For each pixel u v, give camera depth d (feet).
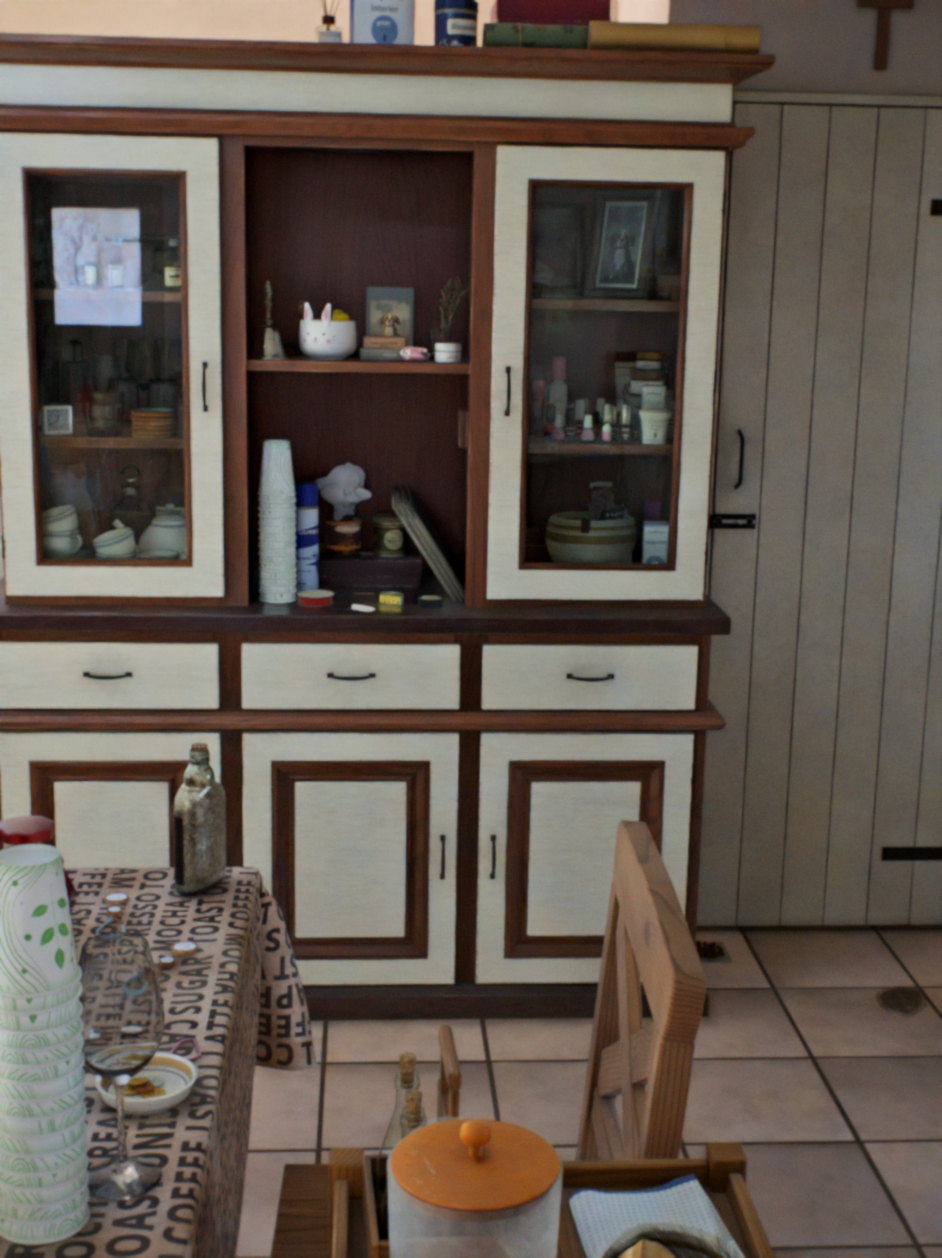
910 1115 10.546
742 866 13.315
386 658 11.214
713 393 11.078
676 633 11.206
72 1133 4.618
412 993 11.724
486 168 10.738
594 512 11.743
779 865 13.333
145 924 6.842
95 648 11.073
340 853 11.499
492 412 11.008
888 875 13.411
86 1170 4.761
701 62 10.466
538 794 11.499
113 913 6.908
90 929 6.781
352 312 12.156
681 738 11.468
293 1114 10.404
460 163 11.980
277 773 11.323
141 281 12.014
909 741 13.178
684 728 11.429
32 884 4.431
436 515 12.515
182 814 7.032
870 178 12.222
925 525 12.810
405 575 12.008
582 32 10.782
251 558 12.496
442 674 11.263
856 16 12.009
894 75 12.114
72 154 10.492
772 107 12.069
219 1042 5.813
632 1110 5.944
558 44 10.770
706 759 13.103
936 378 12.571
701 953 12.891
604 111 10.696
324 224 12.010
